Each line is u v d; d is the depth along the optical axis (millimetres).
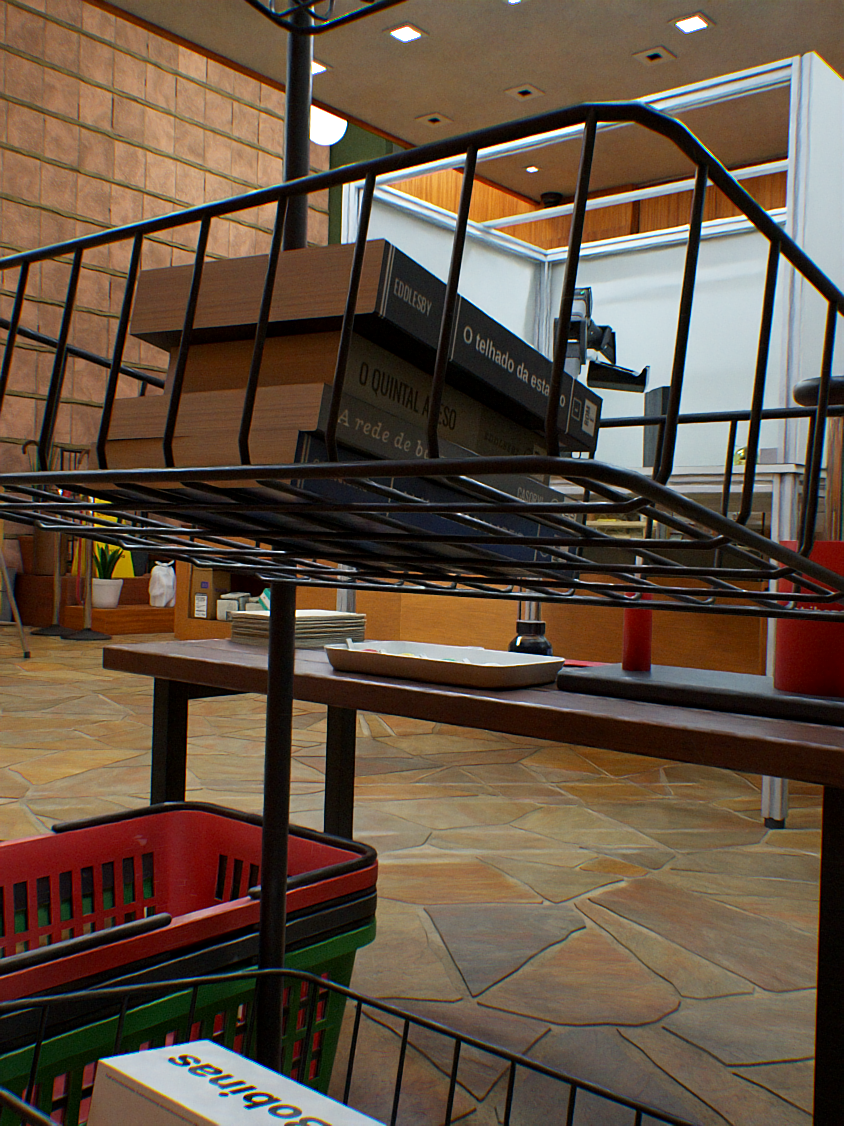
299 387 447
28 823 2230
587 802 2575
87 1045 789
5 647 5681
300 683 1162
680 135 341
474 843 2185
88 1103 1025
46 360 7540
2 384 531
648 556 463
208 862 1182
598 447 3834
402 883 1910
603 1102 1174
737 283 3519
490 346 511
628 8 3718
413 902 1810
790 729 881
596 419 608
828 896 829
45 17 7467
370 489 398
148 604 7220
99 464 471
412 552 556
